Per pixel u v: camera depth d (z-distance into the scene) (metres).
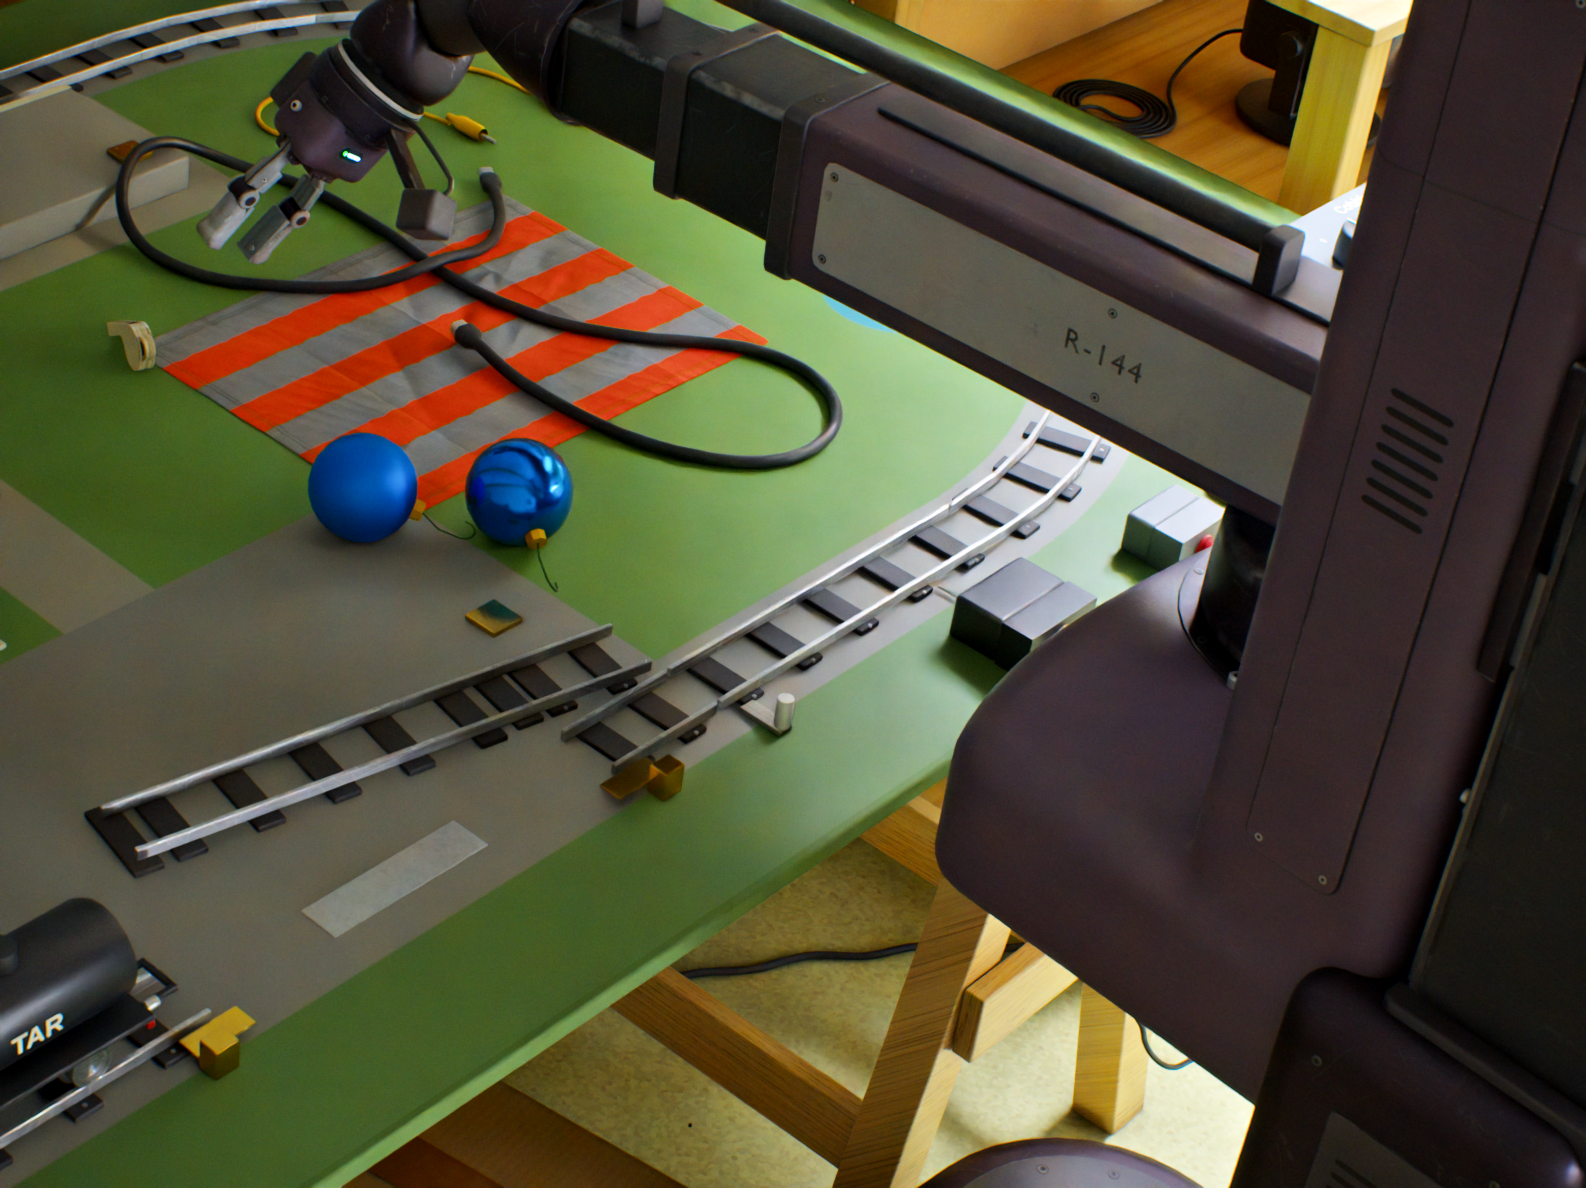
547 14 1.566
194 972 1.320
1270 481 1.359
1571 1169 1.142
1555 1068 1.153
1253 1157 1.255
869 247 1.460
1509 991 1.157
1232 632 1.385
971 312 1.434
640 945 1.372
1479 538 1.084
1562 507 1.067
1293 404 1.333
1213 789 1.233
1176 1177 1.998
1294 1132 1.230
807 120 1.453
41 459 1.631
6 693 1.462
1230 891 1.243
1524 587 1.080
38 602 1.526
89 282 1.791
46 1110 1.226
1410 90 1.036
